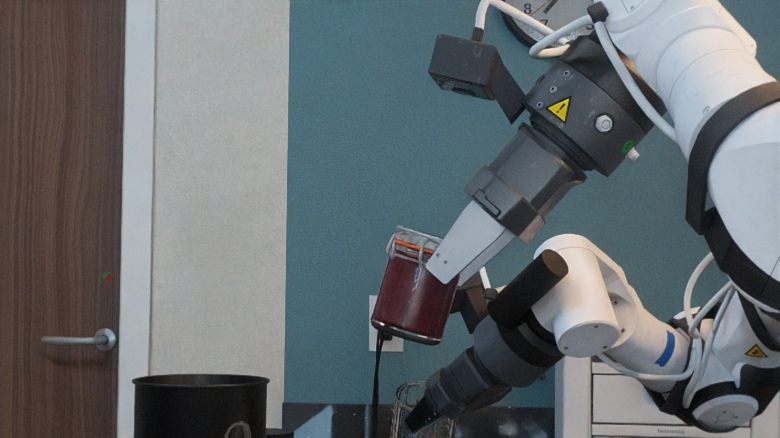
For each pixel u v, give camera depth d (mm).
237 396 1363
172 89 2712
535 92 920
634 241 2603
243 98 2696
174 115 2709
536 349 1296
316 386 2652
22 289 2838
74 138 2843
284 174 2680
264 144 2687
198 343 2680
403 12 2672
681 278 2591
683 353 1391
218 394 1352
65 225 2835
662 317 2591
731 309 1374
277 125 2686
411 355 2636
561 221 2620
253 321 2671
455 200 2643
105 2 2851
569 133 894
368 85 2672
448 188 2645
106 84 2842
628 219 2607
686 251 2593
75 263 2829
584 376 2157
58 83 2853
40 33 2862
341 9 2685
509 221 885
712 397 1389
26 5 2868
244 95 2696
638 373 1371
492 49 921
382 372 2640
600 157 903
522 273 1266
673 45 832
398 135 2661
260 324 2669
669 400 1402
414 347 2636
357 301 2652
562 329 1246
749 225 709
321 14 2689
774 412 2124
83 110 2844
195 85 2707
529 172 898
